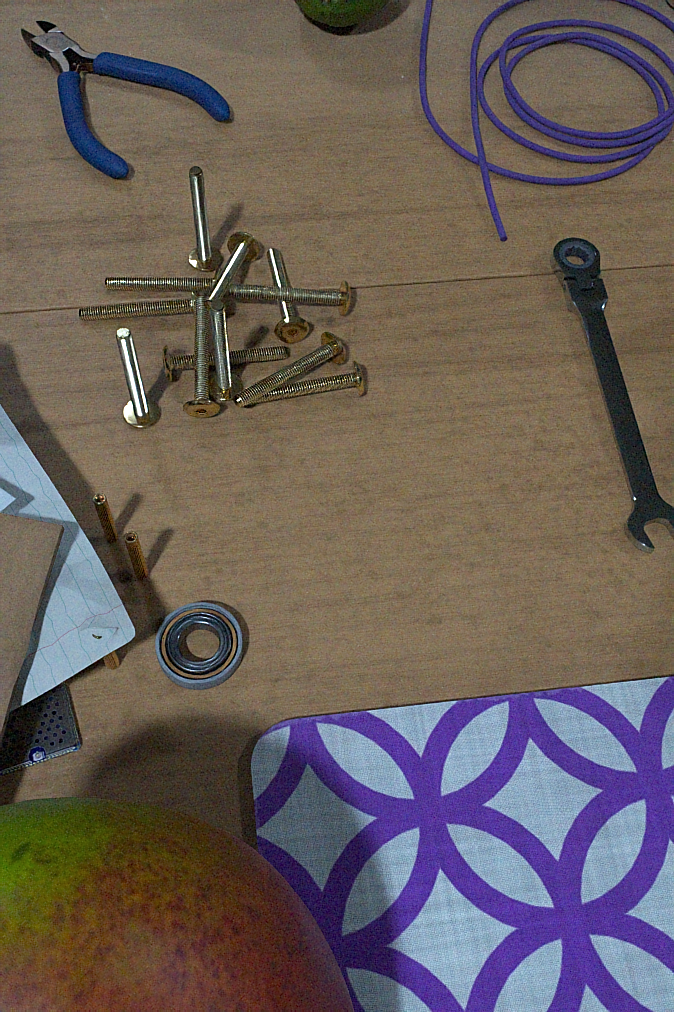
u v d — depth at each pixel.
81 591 0.333
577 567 0.377
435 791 0.329
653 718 0.344
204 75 0.513
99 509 0.353
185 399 0.410
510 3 0.546
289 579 0.371
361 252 0.455
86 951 0.200
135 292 0.438
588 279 0.441
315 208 0.468
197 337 0.407
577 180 0.478
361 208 0.469
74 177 0.472
